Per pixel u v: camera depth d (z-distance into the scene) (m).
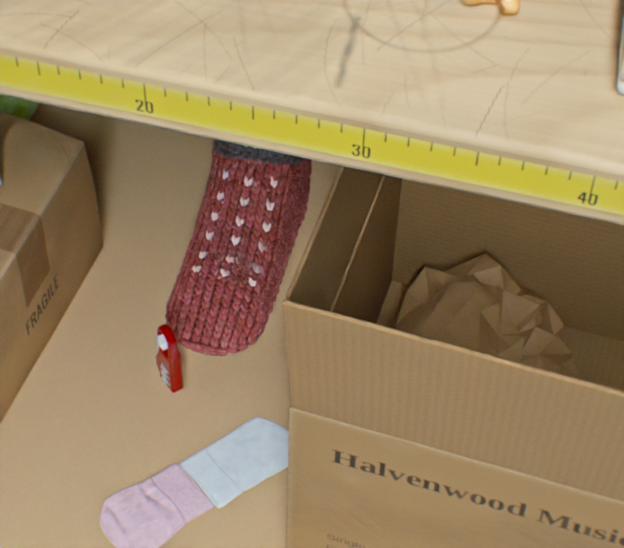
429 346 0.954
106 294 1.461
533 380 0.948
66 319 1.441
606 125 0.637
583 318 1.425
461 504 1.132
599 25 0.677
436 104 0.643
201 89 0.652
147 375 1.402
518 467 1.066
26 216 1.311
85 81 0.667
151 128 1.602
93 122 1.606
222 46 0.663
